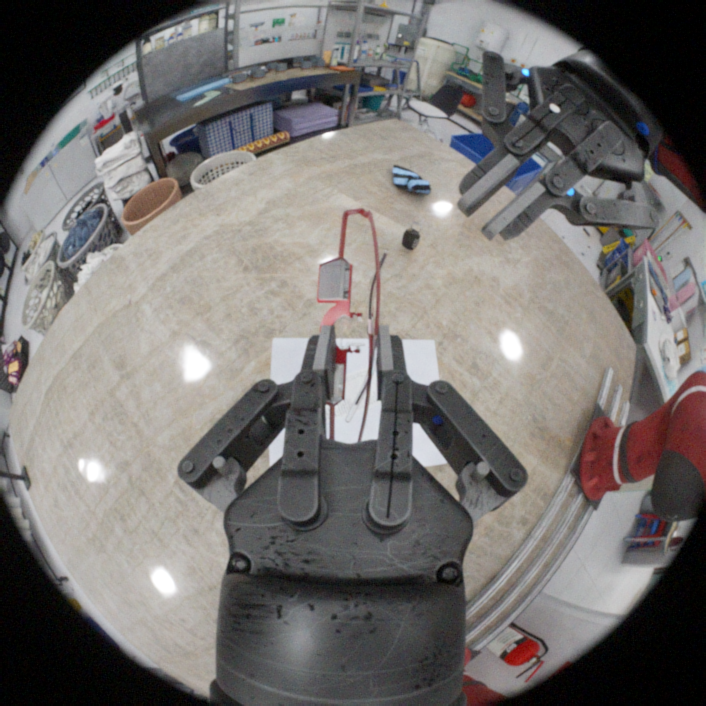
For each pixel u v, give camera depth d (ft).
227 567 0.189
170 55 1.821
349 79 4.400
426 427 0.392
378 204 1.917
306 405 0.351
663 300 2.868
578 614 1.048
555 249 2.140
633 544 3.343
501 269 1.873
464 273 1.793
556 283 1.957
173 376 1.313
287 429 0.303
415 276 1.720
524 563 1.149
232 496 0.272
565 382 1.629
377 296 0.454
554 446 1.453
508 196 2.308
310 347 0.468
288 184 1.897
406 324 1.593
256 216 1.744
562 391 1.600
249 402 0.355
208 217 1.705
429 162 2.275
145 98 2.625
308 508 0.224
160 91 2.783
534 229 2.178
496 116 0.249
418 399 0.374
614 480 1.065
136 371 1.280
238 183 1.860
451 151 2.470
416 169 2.183
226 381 1.353
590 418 1.563
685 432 0.375
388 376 0.387
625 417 1.557
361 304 1.599
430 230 1.891
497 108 0.242
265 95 3.734
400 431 0.298
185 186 4.799
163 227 1.639
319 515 0.237
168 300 1.453
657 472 0.479
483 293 1.759
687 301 2.492
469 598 1.054
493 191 0.327
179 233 1.632
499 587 1.031
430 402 0.362
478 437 0.302
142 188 3.617
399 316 1.605
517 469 0.256
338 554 0.210
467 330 1.639
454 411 0.335
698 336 1.796
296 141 5.718
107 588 0.627
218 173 4.578
